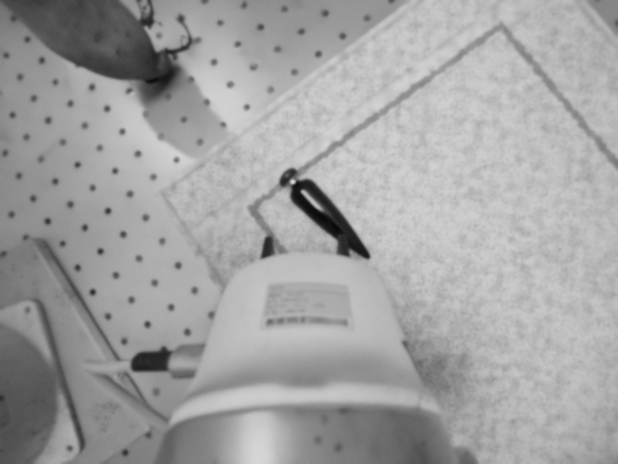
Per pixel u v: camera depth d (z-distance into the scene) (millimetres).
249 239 184
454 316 173
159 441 186
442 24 181
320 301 72
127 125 197
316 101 184
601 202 170
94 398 180
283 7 194
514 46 177
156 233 192
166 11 199
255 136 186
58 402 175
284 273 81
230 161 187
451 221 175
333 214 160
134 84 198
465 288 173
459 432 170
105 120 198
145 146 195
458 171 176
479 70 178
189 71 195
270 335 65
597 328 167
